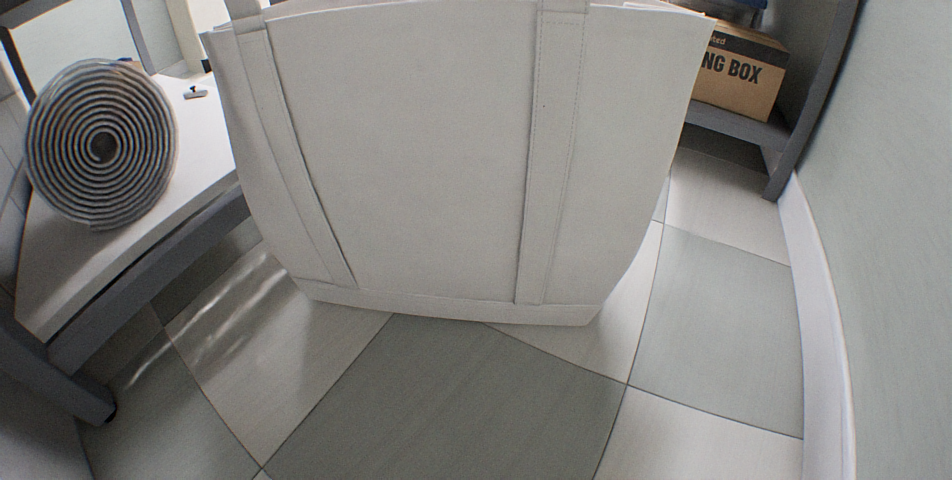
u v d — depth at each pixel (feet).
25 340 0.526
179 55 5.344
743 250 1.575
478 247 1.052
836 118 1.261
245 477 0.815
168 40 5.005
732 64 1.746
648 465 0.867
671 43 0.729
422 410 1.084
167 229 1.157
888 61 0.802
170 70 5.259
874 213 0.846
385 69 0.720
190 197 1.248
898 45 0.722
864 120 0.994
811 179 1.465
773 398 0.943
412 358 1.249
